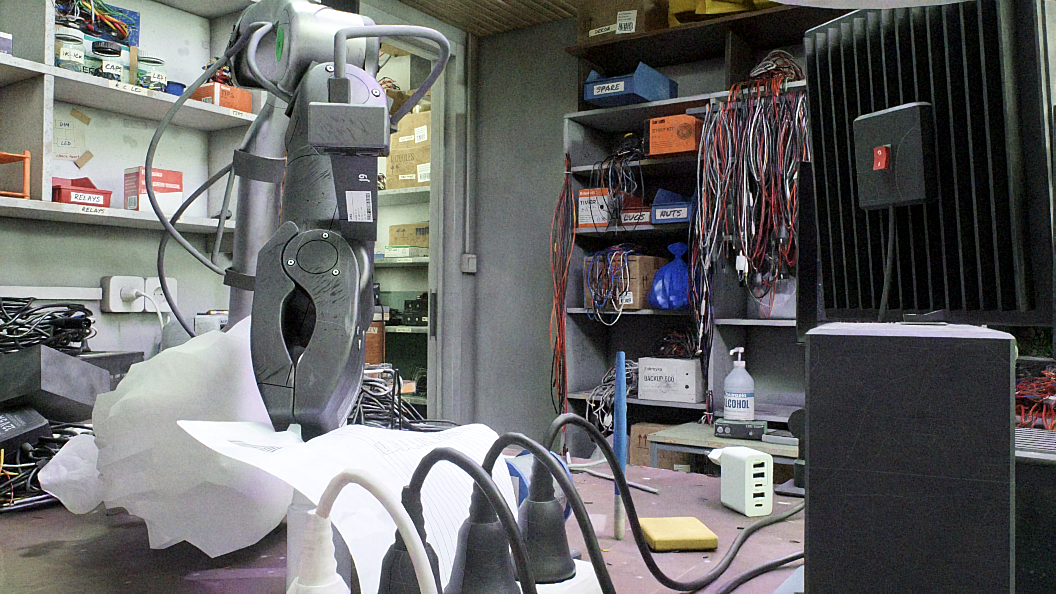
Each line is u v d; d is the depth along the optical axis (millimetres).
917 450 337
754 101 2537
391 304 5233
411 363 5130
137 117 1980
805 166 890
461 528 397
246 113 1992
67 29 1672
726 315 2929
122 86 1730
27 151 1589
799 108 2444
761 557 609
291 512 457
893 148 739
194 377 556
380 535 393
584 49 3114
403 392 1904
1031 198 663
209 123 2041
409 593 343
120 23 1868
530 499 440
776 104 2514
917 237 752
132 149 1970
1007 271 679
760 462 734
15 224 1757
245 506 565
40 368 823
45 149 1603
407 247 4678
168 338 1690
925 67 734
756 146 2573
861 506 345
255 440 447
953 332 334
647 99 2937
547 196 3639
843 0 293
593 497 792
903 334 340
